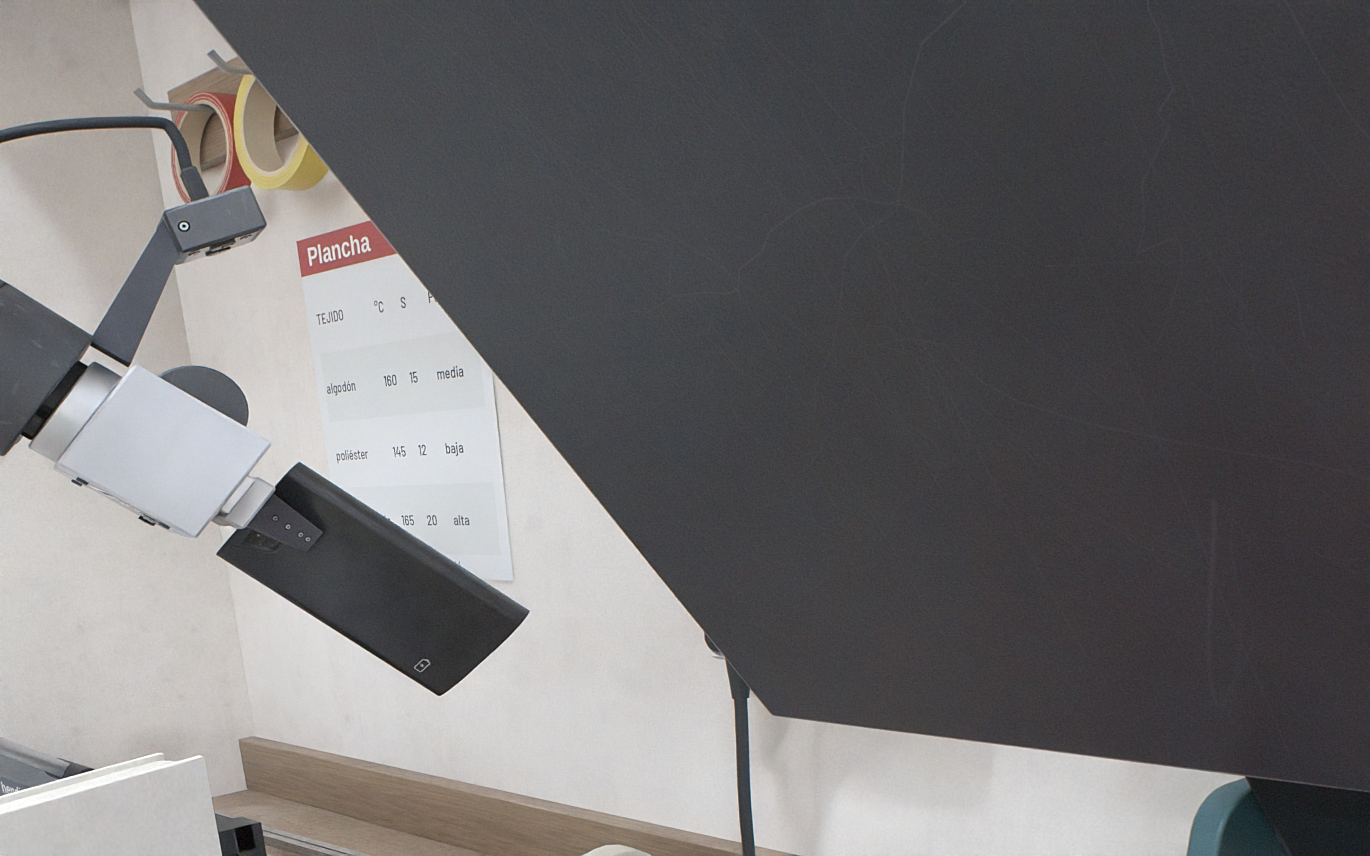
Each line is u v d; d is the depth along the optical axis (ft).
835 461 1.460
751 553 1.692
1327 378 1.060
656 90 1.179
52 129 2.255
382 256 3.537
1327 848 1.856
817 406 1.403
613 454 1.676
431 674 2.609
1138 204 1.024
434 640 2.569
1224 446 1.167
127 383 2.250
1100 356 1.159
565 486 3.292
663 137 1.218
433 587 2.515
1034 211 1.077
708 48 1.115
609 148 1.264
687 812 3.312
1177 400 1.154
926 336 1.245
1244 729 1.462
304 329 3.892
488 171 1.377
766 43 1.082
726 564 1.744
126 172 4.180
